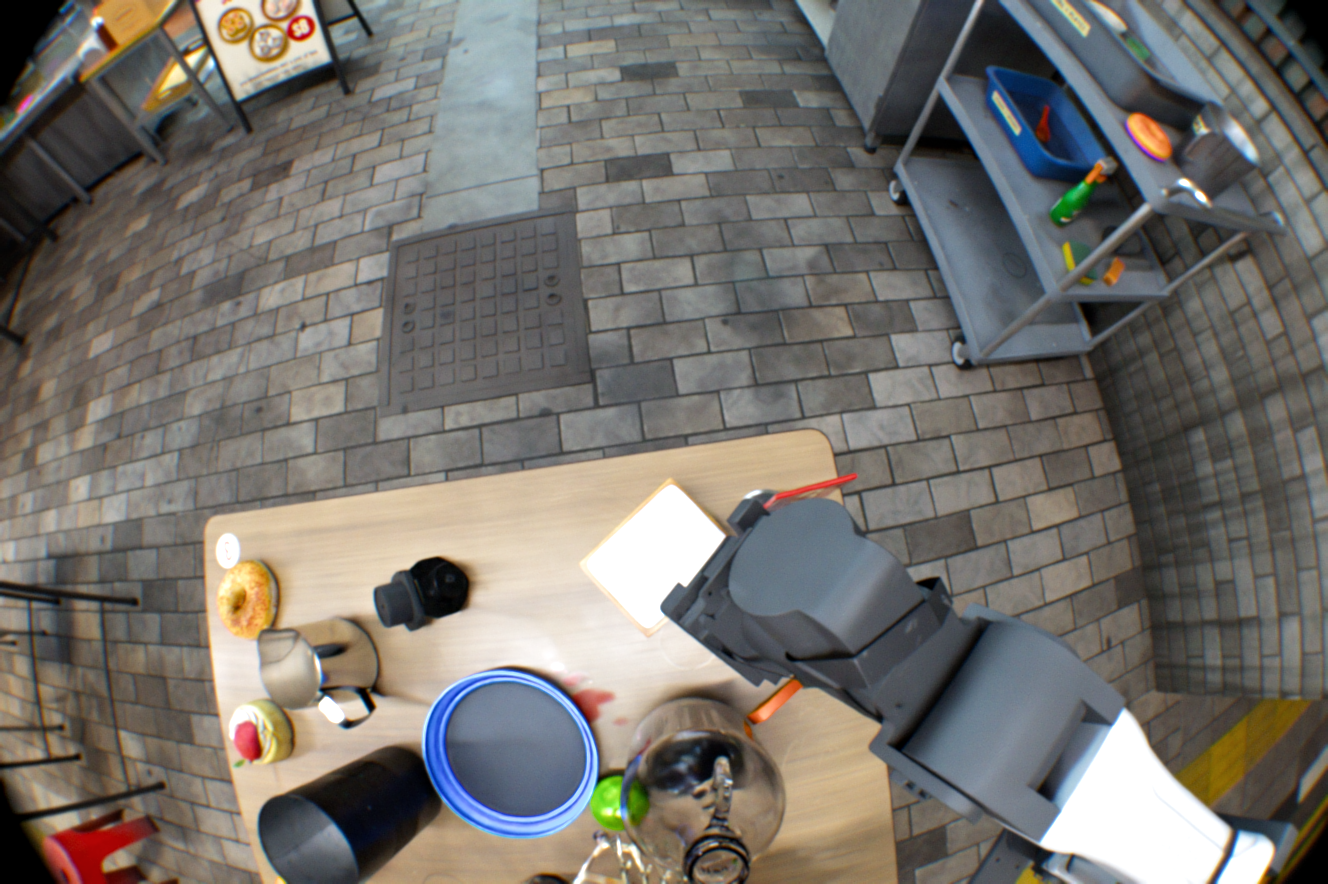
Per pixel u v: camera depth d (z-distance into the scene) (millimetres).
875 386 1427
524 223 1532
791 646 206
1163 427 1195
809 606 183
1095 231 1024
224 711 475
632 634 533
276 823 305
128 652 1110
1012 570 1308
